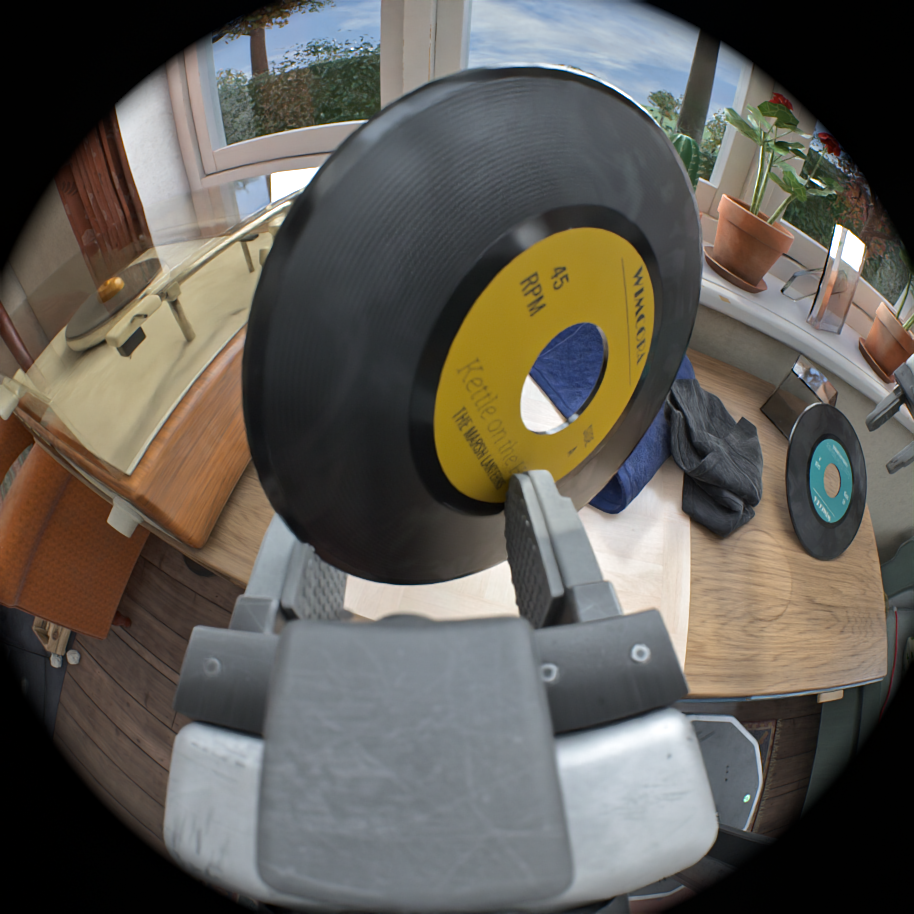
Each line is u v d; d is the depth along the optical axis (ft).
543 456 0.405
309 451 0.235
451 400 0.280
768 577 0.807
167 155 1.363
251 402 0.191
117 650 2.473
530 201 0.207
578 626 0.201
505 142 0.170
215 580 3.116
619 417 0.461
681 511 0.922
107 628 2.221
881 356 0.980
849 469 0.836
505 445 0.353
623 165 0.219
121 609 2.740
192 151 1.465
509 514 0.401
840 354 1.047
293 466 0.234
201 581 3.088
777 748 2.110
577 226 0.240
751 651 0.692
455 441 0.310
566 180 0.208
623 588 0.805
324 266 0.170
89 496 2.047
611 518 0.906
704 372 1.271
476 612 0.771
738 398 1.209
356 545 0.318
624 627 0.197
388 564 0.363
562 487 0.481
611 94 0.167
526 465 0.395
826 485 0.998
